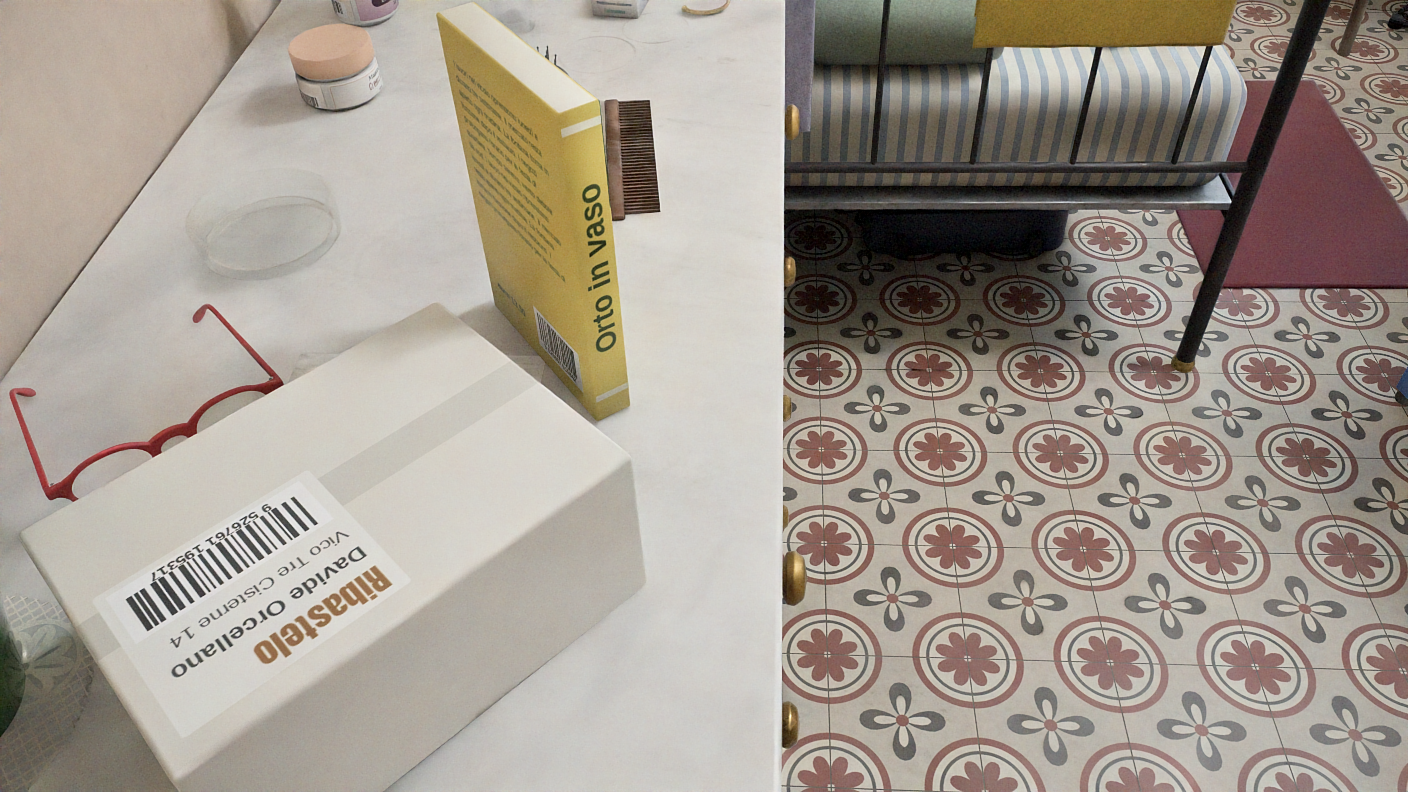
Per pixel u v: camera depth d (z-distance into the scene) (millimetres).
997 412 1908
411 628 443
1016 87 1666
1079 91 1659
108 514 480
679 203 807
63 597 450
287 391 532
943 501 1771
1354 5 2670
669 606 554
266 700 412
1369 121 2524
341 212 815
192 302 745
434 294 741
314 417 519
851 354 2028
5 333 738
